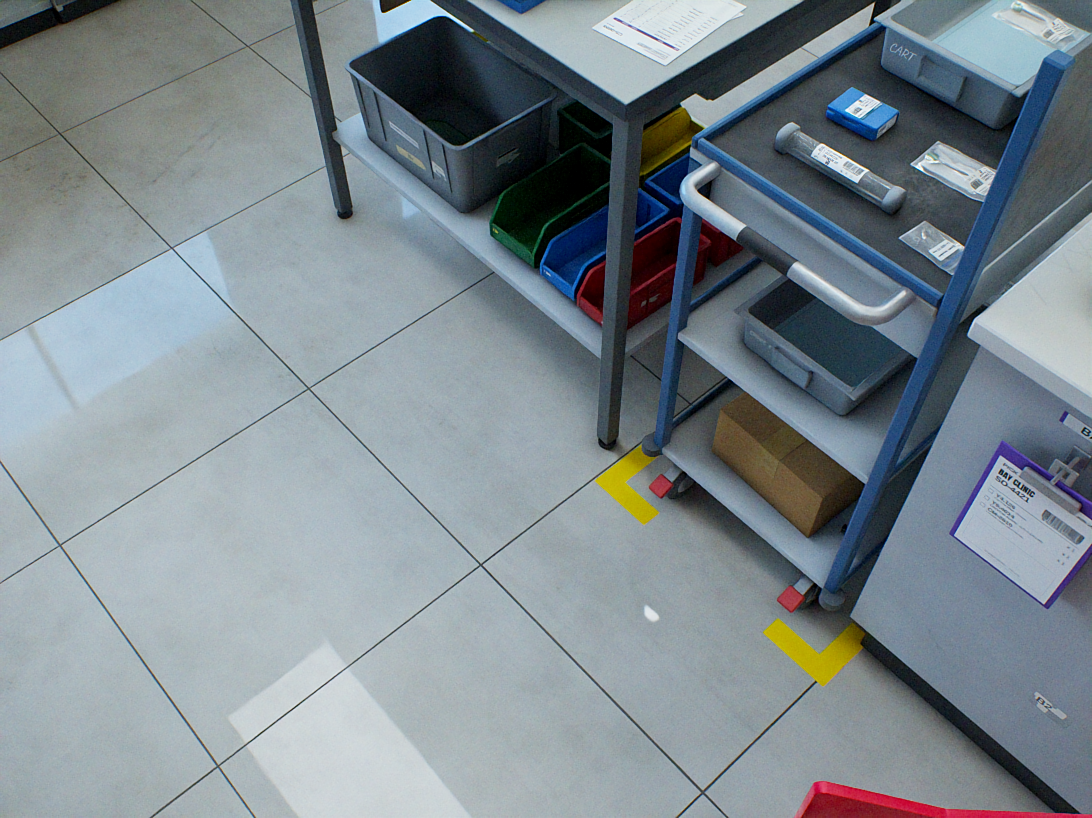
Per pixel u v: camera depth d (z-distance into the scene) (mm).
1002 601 1612
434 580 2146
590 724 1966
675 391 2020
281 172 2890
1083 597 1475
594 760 1926
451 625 2087
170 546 2197
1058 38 1706
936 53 1565
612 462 2315
